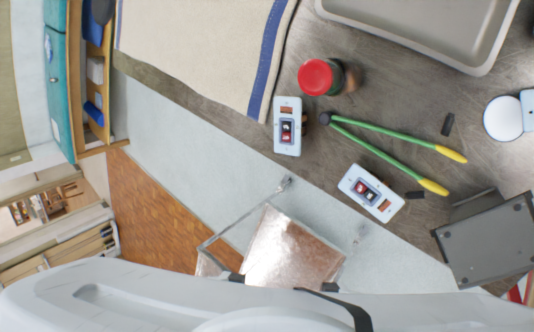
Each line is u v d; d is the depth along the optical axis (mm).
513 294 595
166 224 2763
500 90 277
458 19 278
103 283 81
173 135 2160
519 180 291
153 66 687
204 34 537
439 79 324
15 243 2653
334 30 390
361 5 349
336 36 391
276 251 1525
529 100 230
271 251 1550
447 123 327
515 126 274
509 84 267
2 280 2367
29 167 2107
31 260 2715
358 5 351
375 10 340
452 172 352
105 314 59
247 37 479
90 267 93
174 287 92
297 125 438
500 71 270
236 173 1854
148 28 644
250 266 1720
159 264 3327
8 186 3344
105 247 3811
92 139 2720
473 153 325
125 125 2653
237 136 583
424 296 97
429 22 303
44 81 2086
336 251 1257
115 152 3035
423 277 1272
